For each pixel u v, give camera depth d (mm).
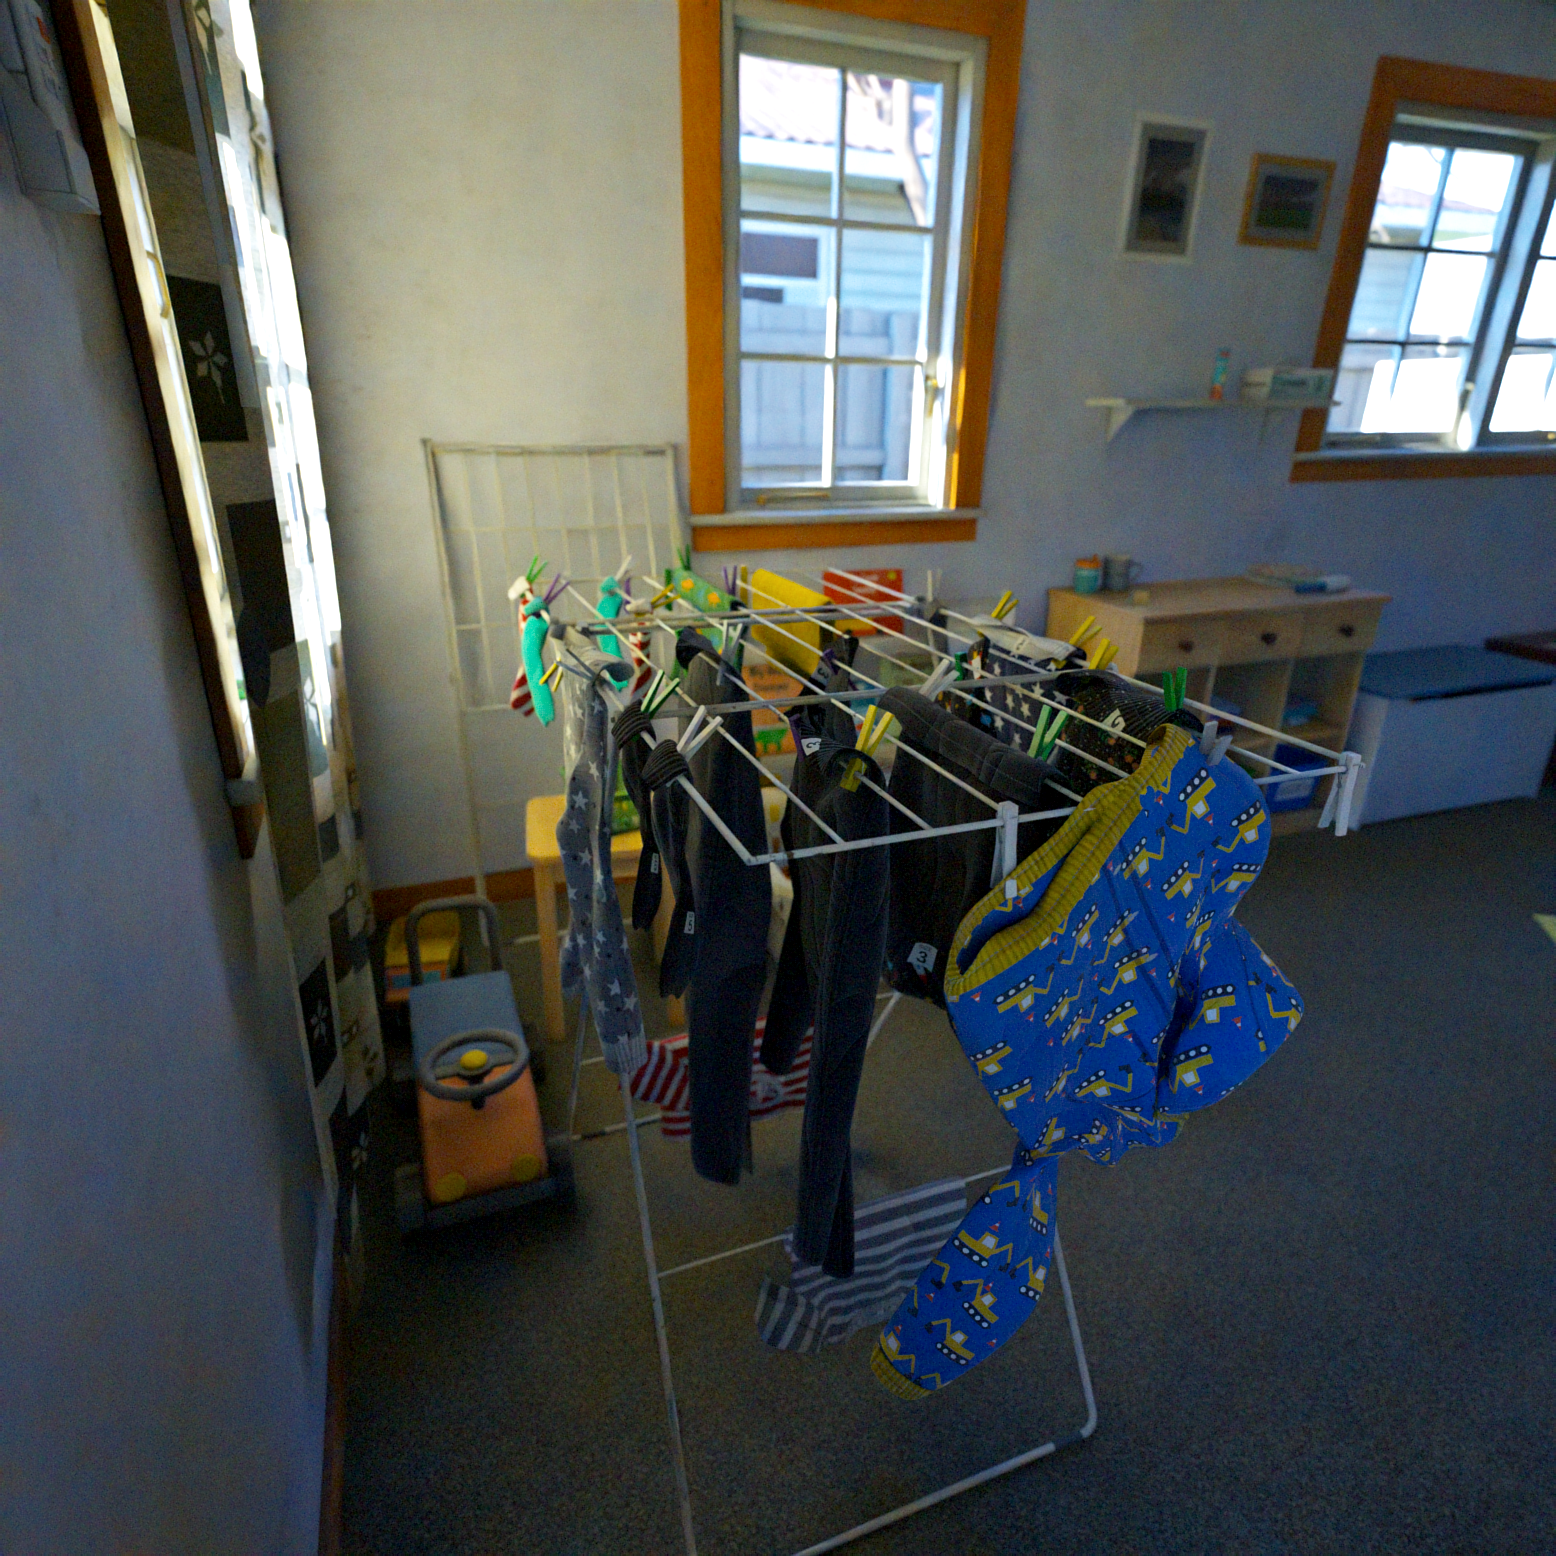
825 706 1169
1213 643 2805
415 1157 1811
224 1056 929
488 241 2184
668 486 2486
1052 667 1221
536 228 2210
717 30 2200
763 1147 1846
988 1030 758
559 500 2378
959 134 2527
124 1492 568
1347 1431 1375
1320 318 3090
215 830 1016
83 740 644
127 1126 636
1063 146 2598
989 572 2954
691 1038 1181
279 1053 1234
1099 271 2756
